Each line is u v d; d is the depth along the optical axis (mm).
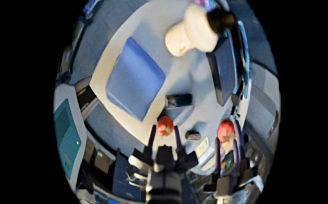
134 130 237
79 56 362
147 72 163
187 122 294
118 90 156
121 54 127
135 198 828
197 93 256
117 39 123
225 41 156
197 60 208
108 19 426
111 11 381
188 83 231
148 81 174
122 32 120
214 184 100
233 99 329
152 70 163
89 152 626
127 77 155
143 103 192
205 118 325
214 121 366
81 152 126
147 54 154
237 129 109
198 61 210
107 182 856
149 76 168
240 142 88
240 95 274
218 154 143
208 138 417
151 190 81
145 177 121
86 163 534
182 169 117
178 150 151
